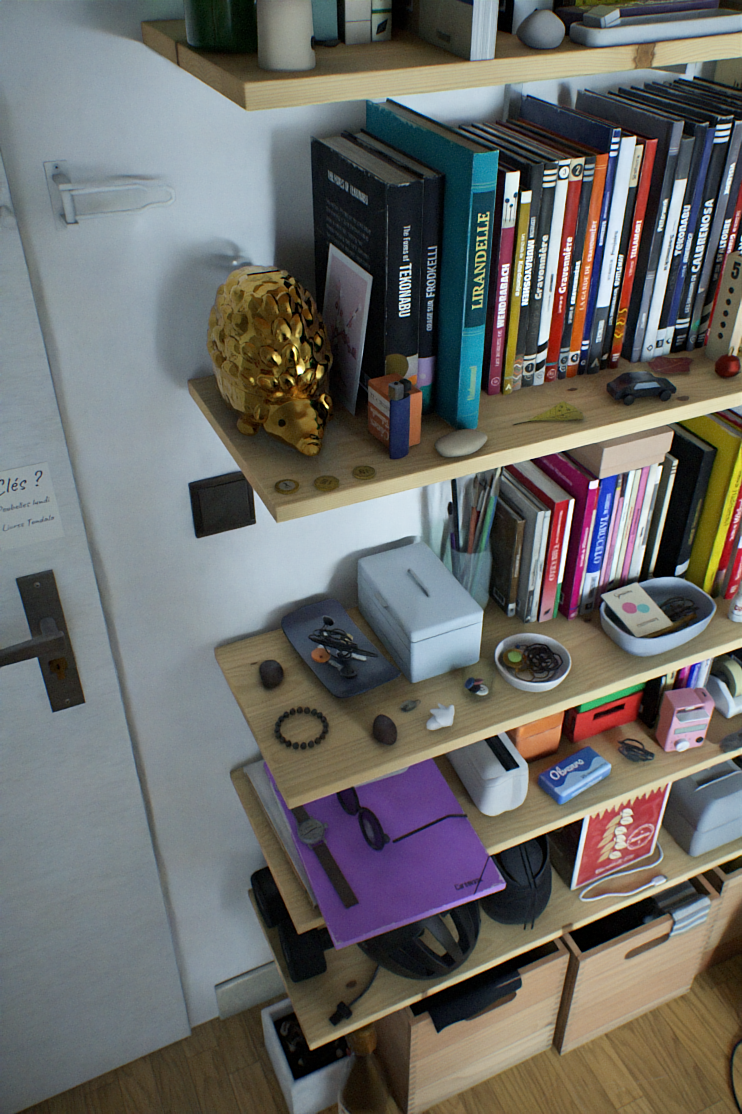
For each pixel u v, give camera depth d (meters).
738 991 1.890
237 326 0.931
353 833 1.350
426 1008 1.545
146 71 0.917
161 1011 1.728
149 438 1.124
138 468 1.139
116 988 1.636
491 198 0.858
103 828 1.415
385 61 0.734
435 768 1.444
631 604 1.327
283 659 1.303
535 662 1.289
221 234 1.030
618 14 0.772
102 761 1.343
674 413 1.035
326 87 0.696
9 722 1.239
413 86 0.723
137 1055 1.770
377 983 1.517
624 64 0.787
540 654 1.267
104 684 1.270
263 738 1.190
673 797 1.699
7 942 1.461
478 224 0.866
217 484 1.187
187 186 0.988
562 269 1.004
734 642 1.335
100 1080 1.758
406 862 1.312
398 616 1.241
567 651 1.286
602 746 1.511
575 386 1.073
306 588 1.354
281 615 1.362
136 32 0.896
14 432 1.032
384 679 1.230
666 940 1.712
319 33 0.778
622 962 1.682
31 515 1.092
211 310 0.999
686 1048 1.802
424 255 0.916
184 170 0.979
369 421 0.981
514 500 1.297
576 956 1.617
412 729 1.201
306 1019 1.472
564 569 1.341
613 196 0.979
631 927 1.733
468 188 0.855
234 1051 1.797
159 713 1.365
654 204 1.021
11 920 1.438
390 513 1.344
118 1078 1.761
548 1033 1.763
